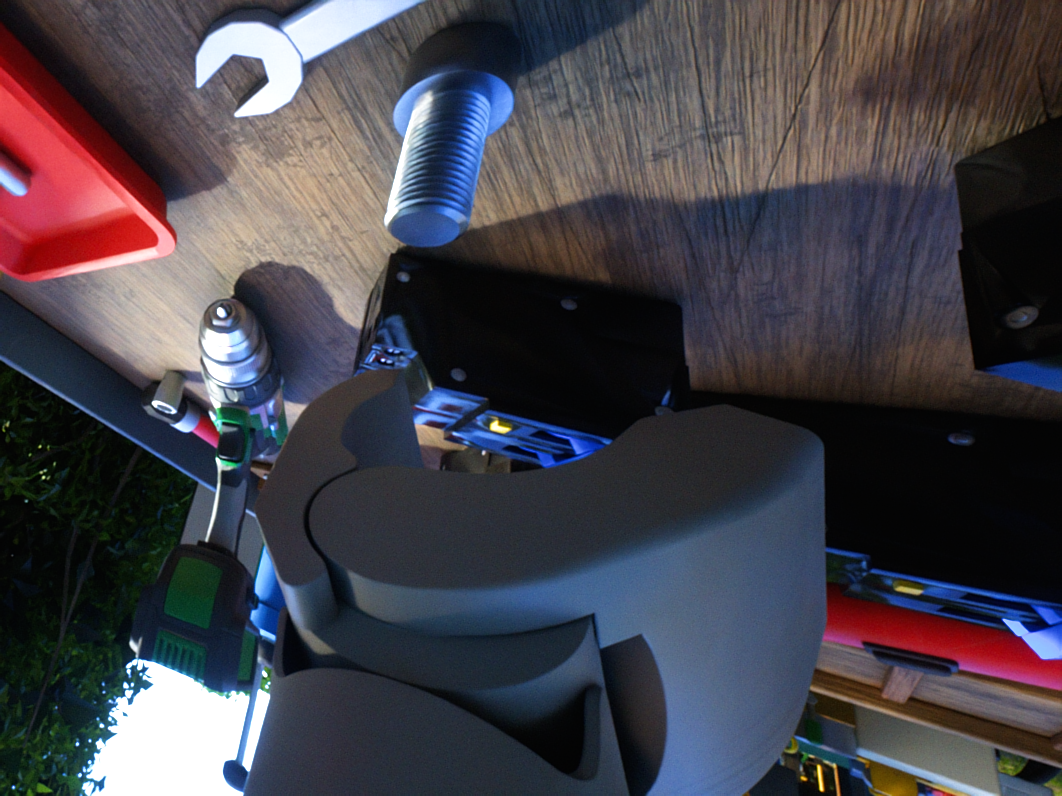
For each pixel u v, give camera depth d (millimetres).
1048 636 206
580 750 113
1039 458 211
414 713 103
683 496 117
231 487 388
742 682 123
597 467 130
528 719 108
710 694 122
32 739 2940
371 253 269
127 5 200
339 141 217
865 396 236
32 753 2257
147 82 228
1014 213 136
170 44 207
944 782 1077
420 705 104
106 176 246
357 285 297
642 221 200
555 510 122
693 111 163
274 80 195
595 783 98
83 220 343
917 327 199
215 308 336
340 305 321
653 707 124
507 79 155
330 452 165
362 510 139
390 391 195
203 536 2109
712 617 117
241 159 246
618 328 226
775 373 242
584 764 100
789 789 1113
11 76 213
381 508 138
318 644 127
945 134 148
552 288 237
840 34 138
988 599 211
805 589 131
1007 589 200
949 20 130
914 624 346
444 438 263
